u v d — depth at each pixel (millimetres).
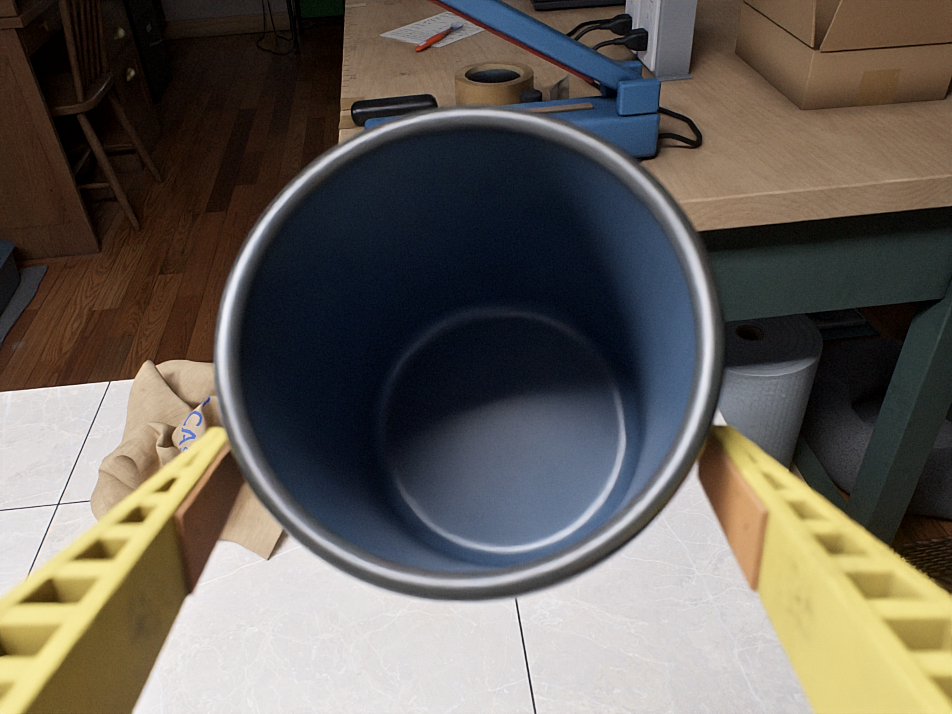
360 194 140
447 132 131
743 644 537
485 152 137
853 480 1591
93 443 730
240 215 2845
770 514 106
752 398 1247
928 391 1089
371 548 122
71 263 2623
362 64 1258
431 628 558
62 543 636
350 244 152
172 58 4443
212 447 126
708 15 1388
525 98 955
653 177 122
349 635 557
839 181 851
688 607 562
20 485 691
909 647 84
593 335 207
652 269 137
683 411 117
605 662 531
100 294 2457
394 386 211
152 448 625
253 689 528
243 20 4735
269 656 547
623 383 203
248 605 581
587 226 150
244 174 3130
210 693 527
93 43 2678
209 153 3318
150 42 3815
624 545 109
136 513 107
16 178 2482
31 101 2351
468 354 212
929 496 1524
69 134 3080
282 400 141
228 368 122
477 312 214
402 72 1216
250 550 619
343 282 160
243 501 623
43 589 90
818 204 854
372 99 1038
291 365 148
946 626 83
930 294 1006
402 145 132
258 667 541
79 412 767
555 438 203
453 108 129
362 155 130
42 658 77
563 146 127
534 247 174
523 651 541
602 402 204
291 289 141
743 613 556
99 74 2737
